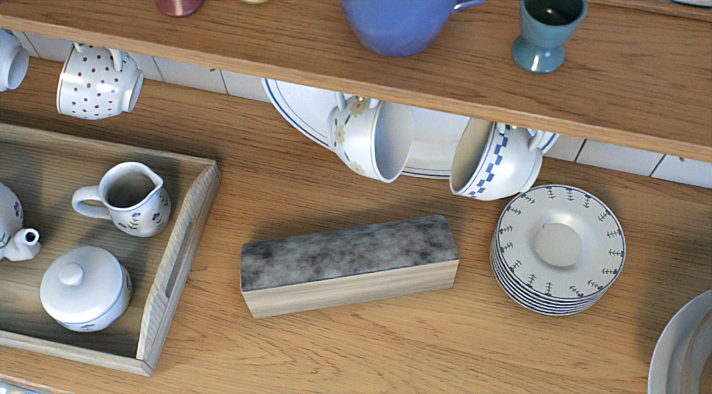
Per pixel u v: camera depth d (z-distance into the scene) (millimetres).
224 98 971
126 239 864
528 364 787
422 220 810
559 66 561
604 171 904
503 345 798
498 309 819
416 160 888
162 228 858
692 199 882
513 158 610
